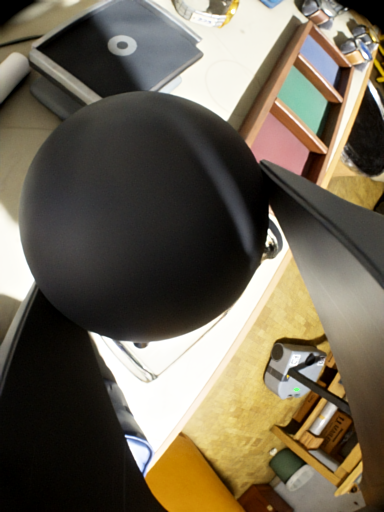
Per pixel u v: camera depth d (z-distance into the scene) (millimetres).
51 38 101
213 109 222
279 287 1455
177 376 261
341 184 1533
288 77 238
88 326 51
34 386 51
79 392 64
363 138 641
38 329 59
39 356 56
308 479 1659
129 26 120
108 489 55
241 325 279
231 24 207
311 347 1578
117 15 115
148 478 876
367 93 631
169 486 852
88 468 53
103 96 129
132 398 246
